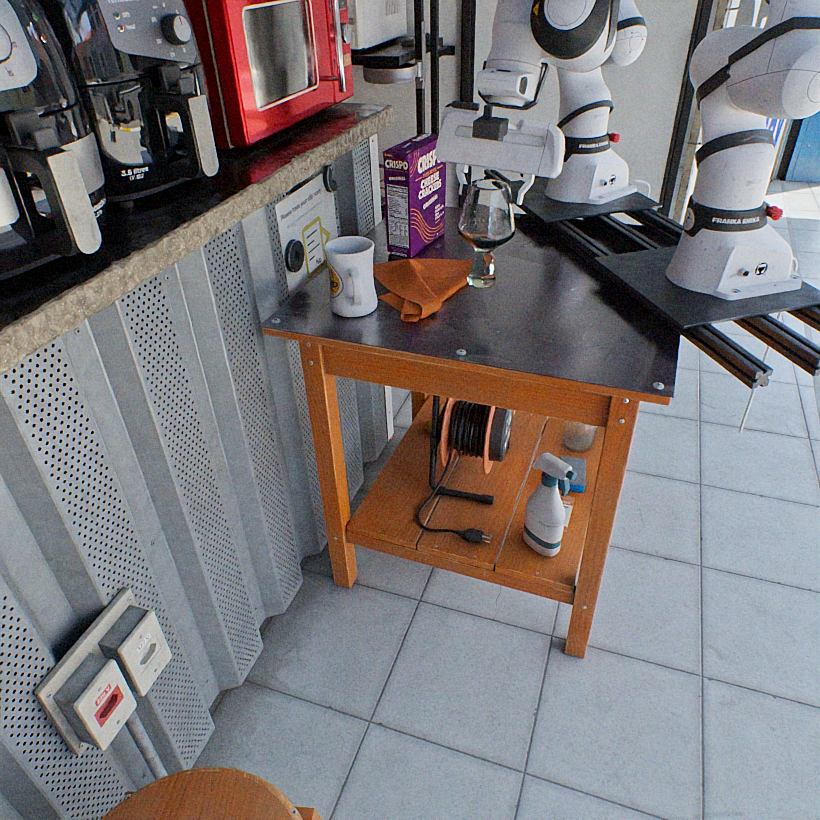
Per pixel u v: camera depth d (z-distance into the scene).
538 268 1.324
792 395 2.227
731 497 1.838
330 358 1.230
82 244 0.726
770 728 1.306
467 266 1.329
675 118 2.231
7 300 0.730
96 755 1.042
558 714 1.343
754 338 2.542
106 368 0.911
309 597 1.602
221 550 1.224
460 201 2.651
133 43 0.873
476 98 2.409
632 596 1.575
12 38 0.671
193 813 0.792
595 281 1.266
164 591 1.137
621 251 1.381
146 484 1.039
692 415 2.153
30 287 0.756
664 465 1.956
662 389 0.962
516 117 2.401
